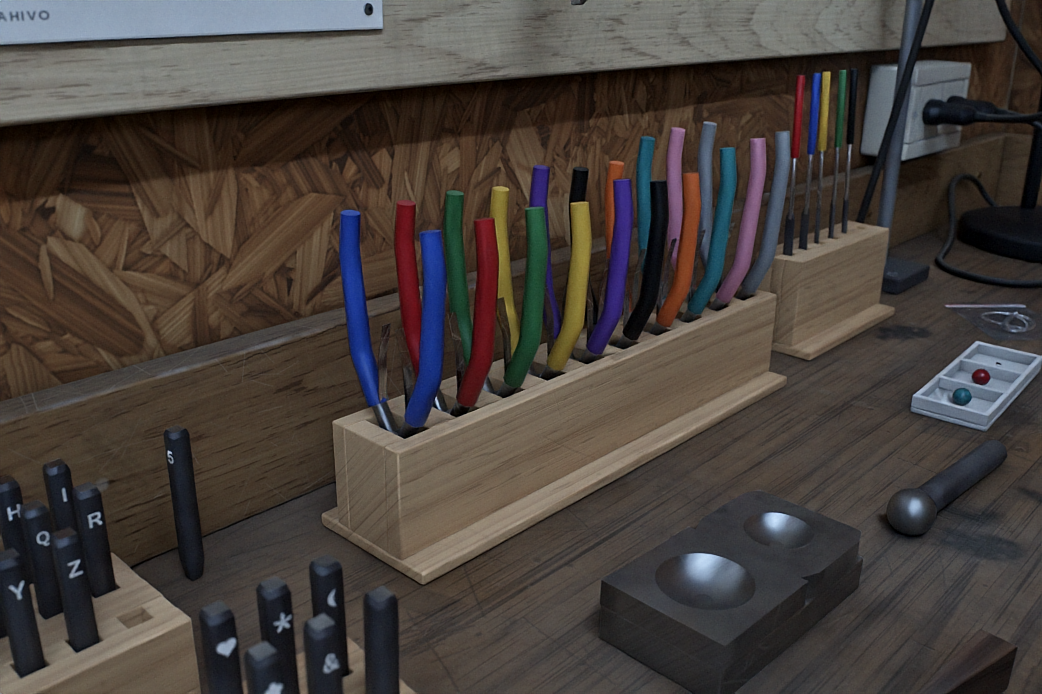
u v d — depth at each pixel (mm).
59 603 295
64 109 315
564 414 426
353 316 377
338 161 424
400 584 368
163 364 372
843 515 420
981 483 448
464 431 380
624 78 554
